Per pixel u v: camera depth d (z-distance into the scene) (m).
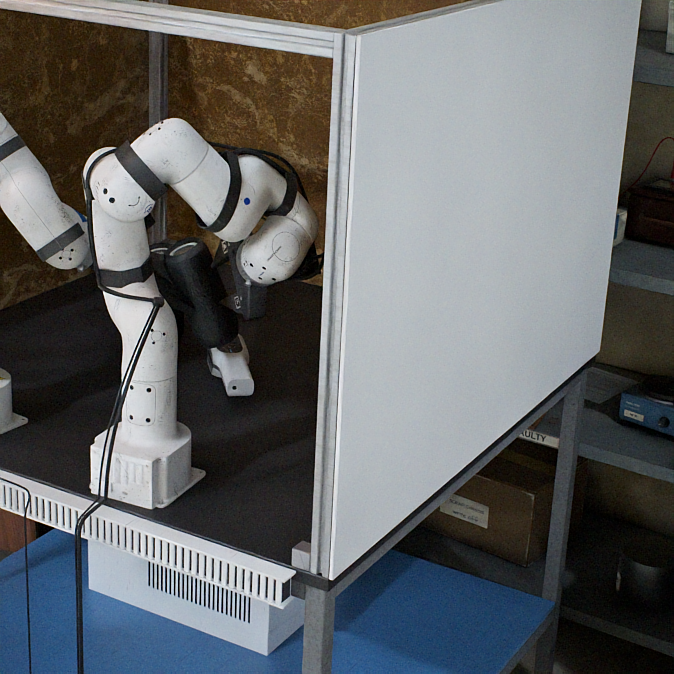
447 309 2.041
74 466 2.176
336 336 1.783
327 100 2.876
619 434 3.006
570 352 2.577
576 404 2.744
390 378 1.921
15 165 2.153
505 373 2.305
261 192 2.020
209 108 3.026
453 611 2.844
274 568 1.927
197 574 1.982
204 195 1.979
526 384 2.406
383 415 1.927
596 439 2.977
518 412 2.401
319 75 2.869
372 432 1.908
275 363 2.599
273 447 2.271
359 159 1.708
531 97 2.147
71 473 2.153
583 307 2.586
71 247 2.191
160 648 2.675
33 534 3.143
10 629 2.711
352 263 1.751
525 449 3.369
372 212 1.768
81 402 2.398
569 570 3.233
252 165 2.022
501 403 2.319
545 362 2.467
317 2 2.824
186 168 1.953
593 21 2.311
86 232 2.248
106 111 2.946
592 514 3.491
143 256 2.119
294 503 2.098
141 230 2.108
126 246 2.099
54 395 2.419
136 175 1.934
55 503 2.082
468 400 2.189
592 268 2.583
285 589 1.919
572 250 2.465
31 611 2.772
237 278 2.193
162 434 2.082
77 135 2.882
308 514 2.068
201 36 1.756
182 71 3.033
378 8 2.760
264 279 2.090
